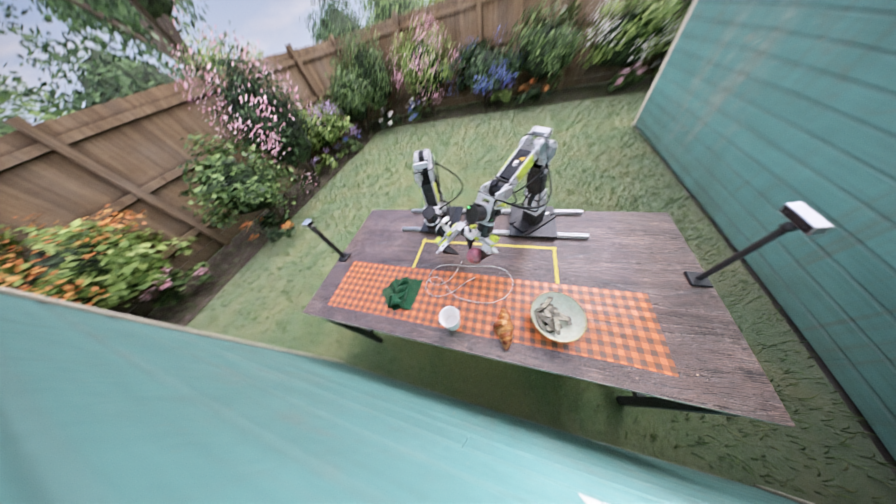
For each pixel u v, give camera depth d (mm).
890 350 788
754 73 1340
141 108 2179
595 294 725
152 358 316
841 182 946
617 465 519
